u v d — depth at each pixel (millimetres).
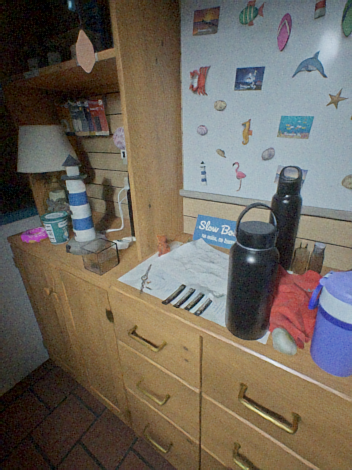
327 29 528
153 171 743
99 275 711
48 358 1368
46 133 840
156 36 642
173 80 736
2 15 843
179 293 615
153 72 658
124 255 819
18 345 1153
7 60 874
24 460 961
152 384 730
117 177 1081
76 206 799
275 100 625
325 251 699
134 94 618
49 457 964
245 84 647
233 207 815
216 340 498
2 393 1139
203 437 669
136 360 733
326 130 588
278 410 472
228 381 526
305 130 608
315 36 542
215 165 782
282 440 495
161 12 641
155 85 675
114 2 524
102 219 1153
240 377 499
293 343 439
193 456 741
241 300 443
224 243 832
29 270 996
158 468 918
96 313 786
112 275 709
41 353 1265
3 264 1025
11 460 963
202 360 553
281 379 440
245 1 590
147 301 598
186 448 749
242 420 547
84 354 982
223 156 743
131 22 568
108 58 590
